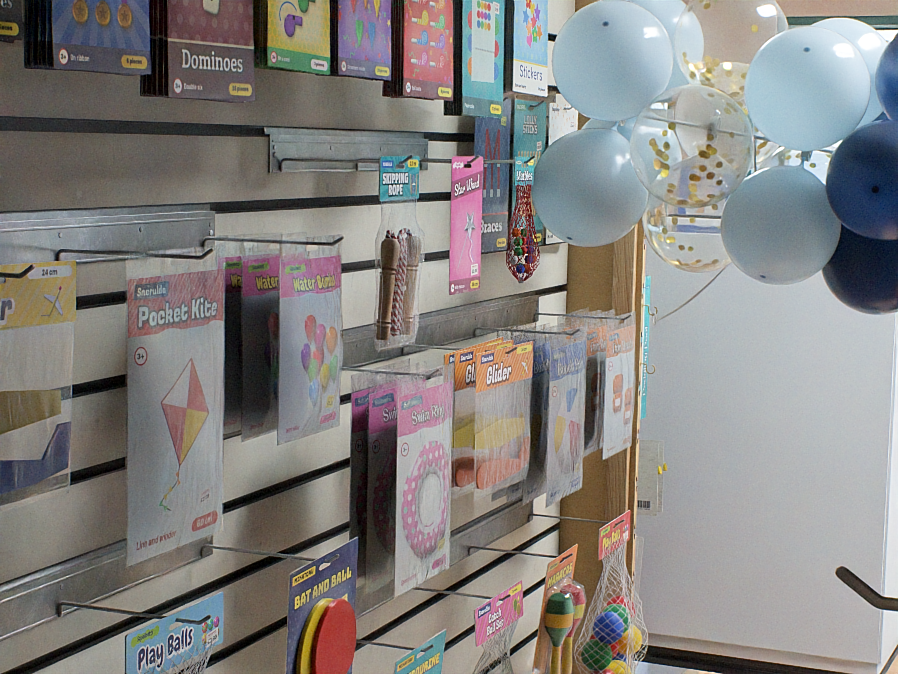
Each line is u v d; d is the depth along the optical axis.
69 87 1.901
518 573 3.370
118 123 2.016
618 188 2.951
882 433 3.650
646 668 4.553
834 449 3.695
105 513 2.020
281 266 2.051
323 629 2.140
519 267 2.712
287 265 2.065
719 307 3.766
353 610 2.218
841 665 3.740
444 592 2.786
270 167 2.332
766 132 2.839
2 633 1.848
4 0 1.496
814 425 3.707
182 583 2.193
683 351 3.809
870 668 3.715
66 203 1.909
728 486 3.797
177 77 1.770
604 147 2.966
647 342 3.592
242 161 2.265
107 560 2.027
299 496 2.479
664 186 2.990
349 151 2.552
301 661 2.110
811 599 3.746
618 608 3.264
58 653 1.973
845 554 3.707
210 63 1.825
